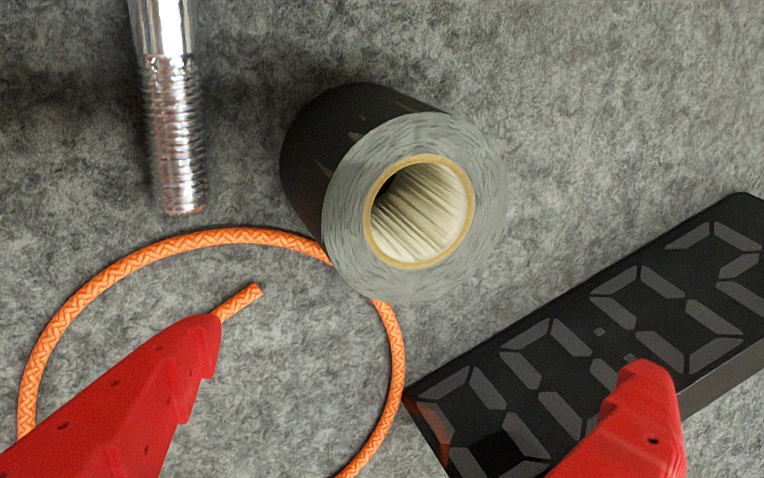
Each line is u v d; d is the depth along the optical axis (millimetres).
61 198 172
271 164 190
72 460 81
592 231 245
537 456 201
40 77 160
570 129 224
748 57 240
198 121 166
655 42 223
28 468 80
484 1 195
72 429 87
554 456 199
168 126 161
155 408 98
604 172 236
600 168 235
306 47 181
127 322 192
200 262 193
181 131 161
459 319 237
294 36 179
